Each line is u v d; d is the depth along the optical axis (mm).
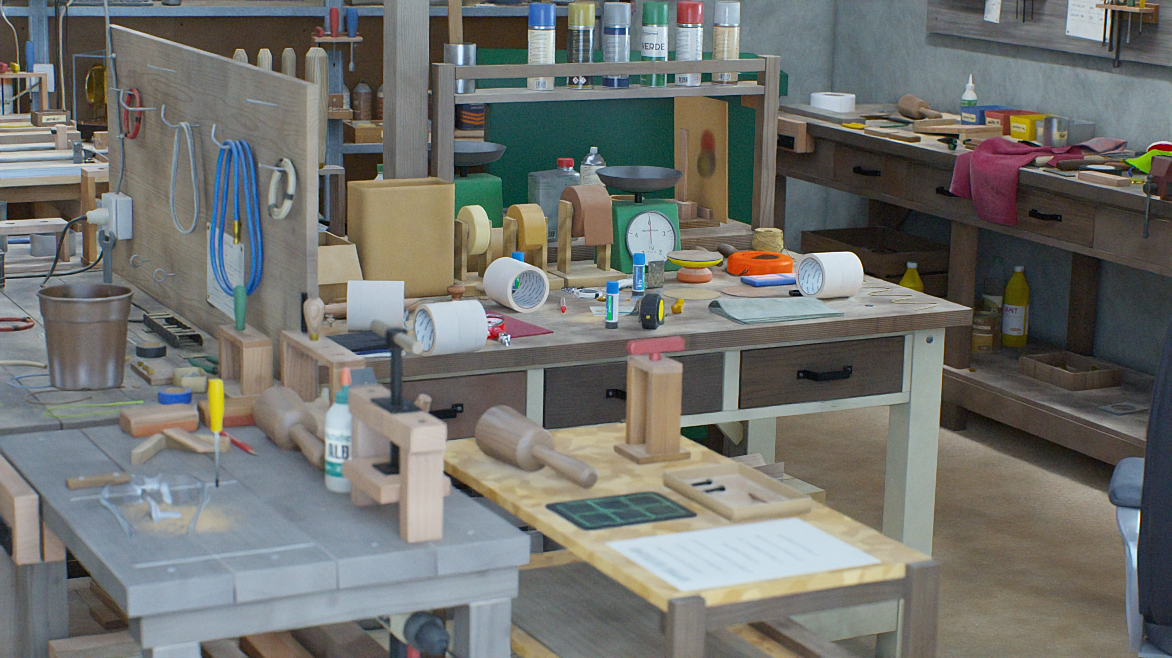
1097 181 6244
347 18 7358
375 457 3086
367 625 4516
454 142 5322
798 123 7476
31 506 3119
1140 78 6916
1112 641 5156
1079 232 6344
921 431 4823
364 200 4639
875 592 2903
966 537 5920
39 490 3144
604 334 4428
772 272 5049
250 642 3510
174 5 7287
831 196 8525
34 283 4591
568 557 3548
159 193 4375
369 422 3036
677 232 5112
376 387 3113
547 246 5214
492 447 3324
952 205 6874
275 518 3039
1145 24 6832
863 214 8340
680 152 5539
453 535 2985
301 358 3603
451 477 4893
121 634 3469
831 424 7059
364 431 3081
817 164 7541
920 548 4886
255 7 7329
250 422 3517
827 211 8558
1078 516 6133
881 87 8172
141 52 4414
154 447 3332
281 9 7355
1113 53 6975
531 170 6368
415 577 2924
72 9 7159
